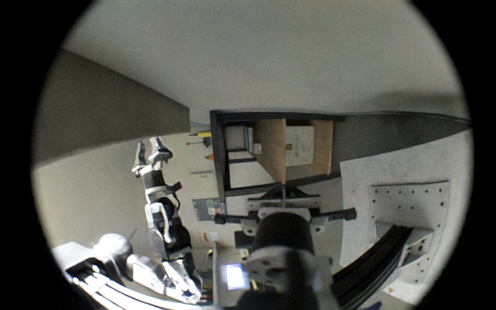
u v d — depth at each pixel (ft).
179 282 0.541
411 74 0.226
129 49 0.205
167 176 6.603
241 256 7.575
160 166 0.872
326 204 3.368
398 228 0.426
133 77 0.393
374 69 0.376
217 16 0.209
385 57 0.243
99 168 2.596
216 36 0.302
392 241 0.363
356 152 2.289
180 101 1.099
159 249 0.615
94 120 0.218
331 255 2.829
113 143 0.338
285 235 0.273
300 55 0.438
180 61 0.414
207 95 1.053
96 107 0.218
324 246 3.243
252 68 0.594
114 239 0.530
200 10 0.172
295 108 2.141
